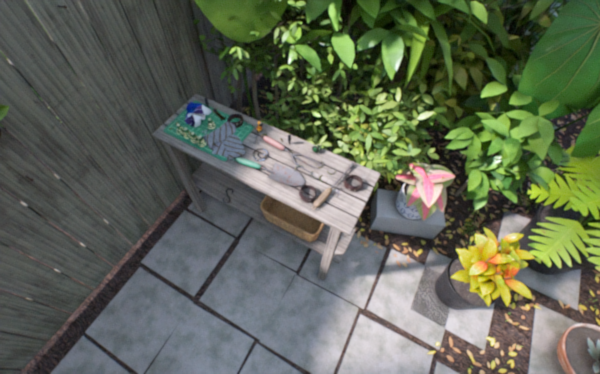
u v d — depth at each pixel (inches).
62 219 53.76
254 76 72.39
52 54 41.63
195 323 65.86
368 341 64.23
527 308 67.94
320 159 54.26
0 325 51.82
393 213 72.18
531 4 59.79
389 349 63.46
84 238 59.85
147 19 51.92
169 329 65.20
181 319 66.28
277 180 50.97
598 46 48.84
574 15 48.72
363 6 44.31
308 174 52.64
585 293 69.92
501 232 77.76
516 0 63.09
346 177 51.22
